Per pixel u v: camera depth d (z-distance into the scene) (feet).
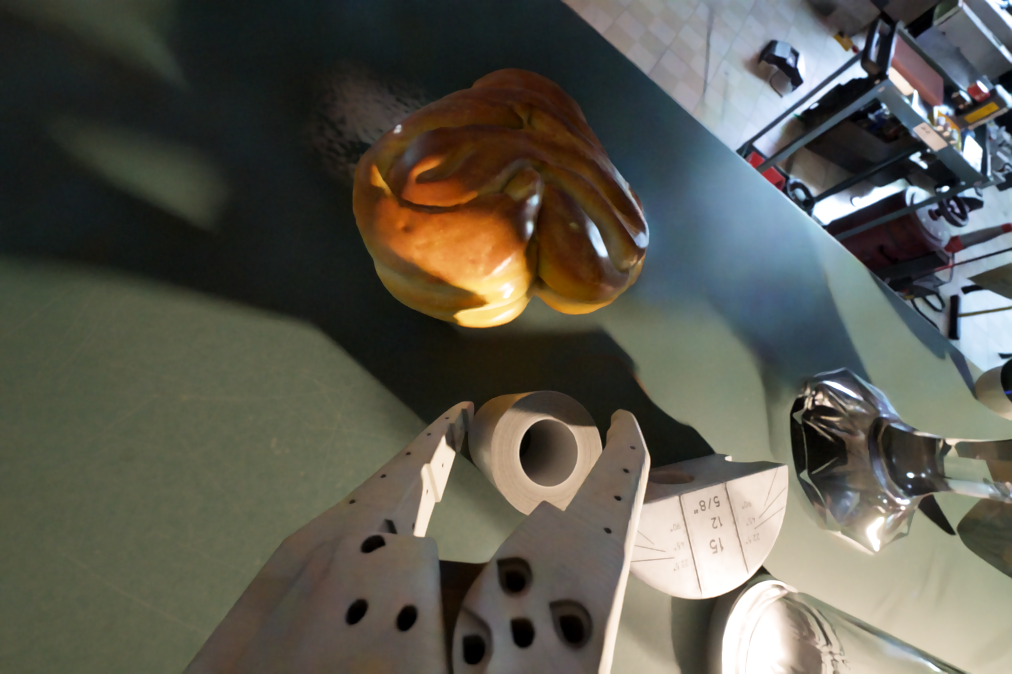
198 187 0.442
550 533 0.178
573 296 0.474
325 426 0.422
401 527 0.244
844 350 0.768
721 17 6.043
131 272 0.399
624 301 0.610
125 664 0.324
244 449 0.392
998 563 0.669
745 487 0.446
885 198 4.534
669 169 0.733
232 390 0.402
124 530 0.346
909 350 0.846
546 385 0.525
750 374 0.662
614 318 0.595
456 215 0.367
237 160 0.465
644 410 0.569
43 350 0.359
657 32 5.333
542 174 0.458
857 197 5.998
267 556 0.375
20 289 0.365
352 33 0.570
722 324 0.671
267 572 0.191
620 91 0.744
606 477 0.260
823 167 5.889
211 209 0.441
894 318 0.859
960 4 6.771
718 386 0.630
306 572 0.180
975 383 0.893
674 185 0.725
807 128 5.951
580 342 0.562
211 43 0.493
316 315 0.449
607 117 0.712
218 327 0.412
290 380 0.422
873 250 4.591
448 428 0.346
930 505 0.732
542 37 0.709
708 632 0.502
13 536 0.322
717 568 0.406
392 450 0.438
